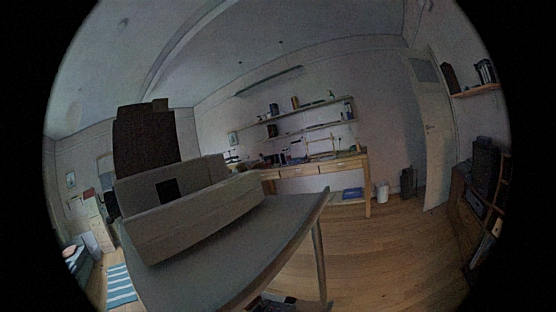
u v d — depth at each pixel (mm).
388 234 1349
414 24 564
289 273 1326
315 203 260
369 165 2431
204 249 191
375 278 825
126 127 1041
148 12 337
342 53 2250
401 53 1097
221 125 3824
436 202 1119
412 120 1887
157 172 230
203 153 4348
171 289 87
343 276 1055
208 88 3436
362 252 1285
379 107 2178
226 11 997
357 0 915
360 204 2385
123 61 797
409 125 1939
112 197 150
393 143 2158
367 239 1463
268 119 2916
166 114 1546
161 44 1184
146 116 1294
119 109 949
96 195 1116
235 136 3600
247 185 305
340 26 1777
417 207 1467
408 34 1077
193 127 4300
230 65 2696
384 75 1990
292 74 2319
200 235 198
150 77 1788
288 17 1561
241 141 3598
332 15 1477
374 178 2413
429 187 1208
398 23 1042
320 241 324
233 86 3469
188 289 98
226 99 3620
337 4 1161
